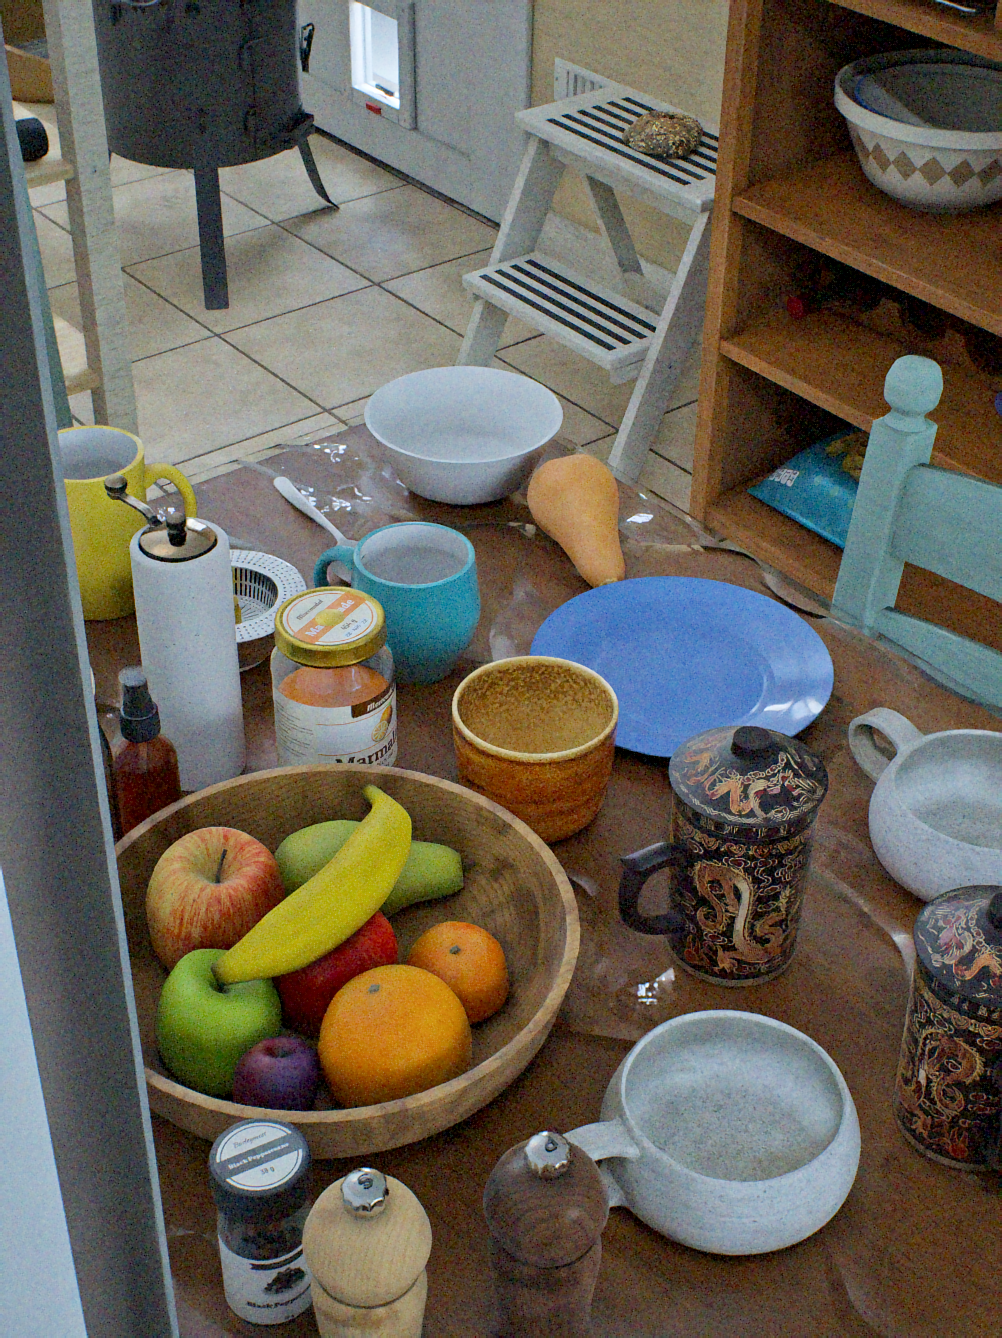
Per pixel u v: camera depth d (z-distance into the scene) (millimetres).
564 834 1194
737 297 2617
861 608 1491
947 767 1233
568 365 3315
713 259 2561
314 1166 1008
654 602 1393
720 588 1401
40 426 177
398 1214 793
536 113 3012
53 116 4191
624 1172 957
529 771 1152
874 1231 980
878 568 1470
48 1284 222
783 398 2783
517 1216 802
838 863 1198
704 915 1087
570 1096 1047
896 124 2337
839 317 2667
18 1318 221
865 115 2365
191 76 3317
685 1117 1026
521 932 1104
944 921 969
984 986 939
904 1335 932
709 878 1069
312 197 3865
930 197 2408
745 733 1056
